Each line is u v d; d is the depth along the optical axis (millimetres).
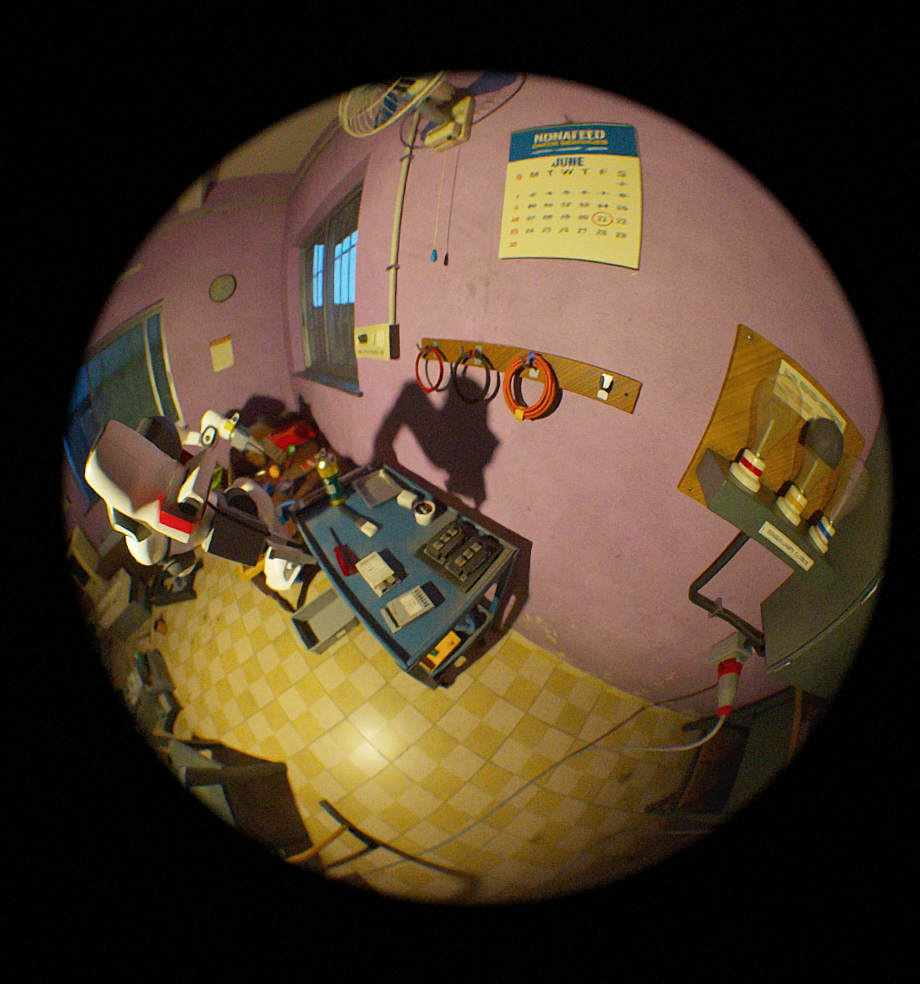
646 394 318
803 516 133
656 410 318
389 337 578
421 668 403
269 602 990
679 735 459
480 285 390
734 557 287
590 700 781
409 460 878
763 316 99
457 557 538
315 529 592
